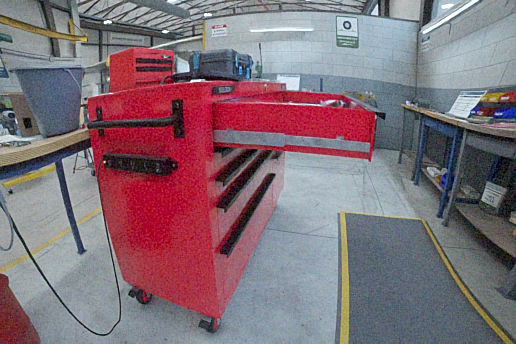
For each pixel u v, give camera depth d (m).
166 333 1.024
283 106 0.687
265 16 4.277
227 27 4.563
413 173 2.814
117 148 0.840
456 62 2.326
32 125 0.912
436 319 0.961
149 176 0.826
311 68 4.359
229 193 0.947
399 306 1.093
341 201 2.365
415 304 1.078
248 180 1.075
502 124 1.282
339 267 1.486
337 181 2.852
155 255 0.950
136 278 1.065
